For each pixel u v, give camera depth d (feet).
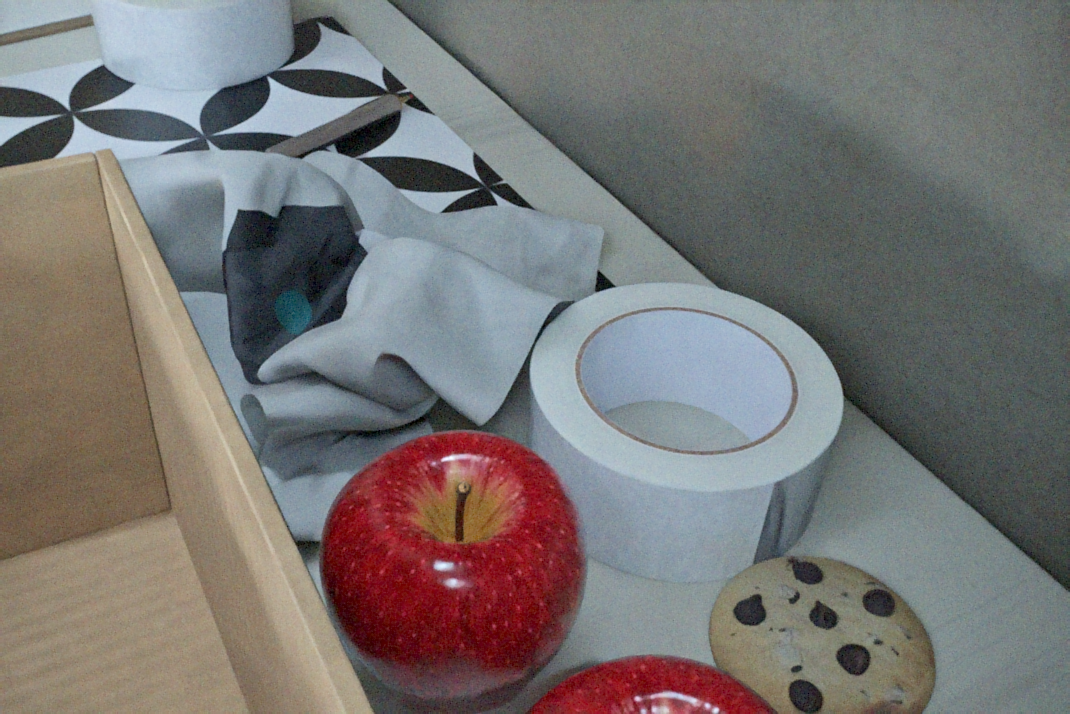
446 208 1.914
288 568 0.727
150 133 2.042
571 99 2.071
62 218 1.095
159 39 2.097
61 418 1.230
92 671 1.209
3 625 1.245
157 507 1.370
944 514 1.466
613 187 2.040
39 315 1.145
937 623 1.336
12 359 1.160
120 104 2.113
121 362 1.223
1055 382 1.349
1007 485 1.461
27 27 2.311
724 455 1.300
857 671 1.227
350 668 0.675
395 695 1.175
